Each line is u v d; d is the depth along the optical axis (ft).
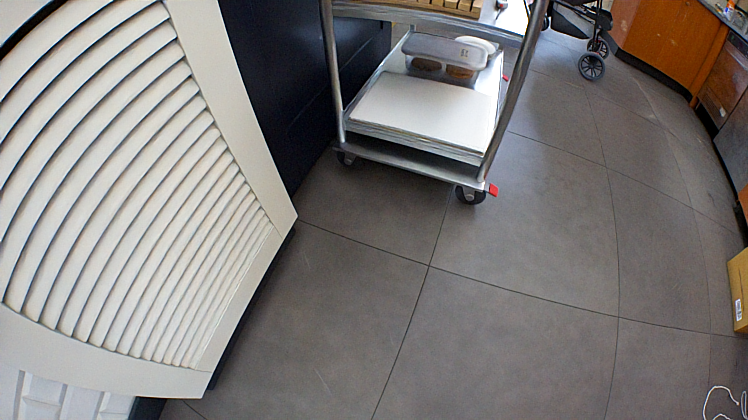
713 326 1.489
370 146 2.433
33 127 0.346
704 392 1.065
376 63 3.634
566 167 2.910
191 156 1.046
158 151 0.862
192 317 1.231
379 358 1.862
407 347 1.908
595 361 1.678
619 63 5.019
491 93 2.658
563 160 2.974
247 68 1.544
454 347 1.893
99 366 0.617
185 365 1.191
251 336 1.924
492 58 3.126
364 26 2.958
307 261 2.314
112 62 0.565
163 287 1.025
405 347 1.909
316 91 2.508
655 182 2.789
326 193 2.717
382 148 2.418
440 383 1.738
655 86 4.611
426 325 2.003
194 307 1.244
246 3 1.298
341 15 1.564
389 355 1.875
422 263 2.304
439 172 2.262
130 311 0.822
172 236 1.029
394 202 2.652
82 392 0.740
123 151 0.714
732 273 1.717
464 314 2.040
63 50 0.370
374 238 2.440
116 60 0.576
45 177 0.427
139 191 0.825
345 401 1.669
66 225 0.527
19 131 0.302
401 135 2.257
